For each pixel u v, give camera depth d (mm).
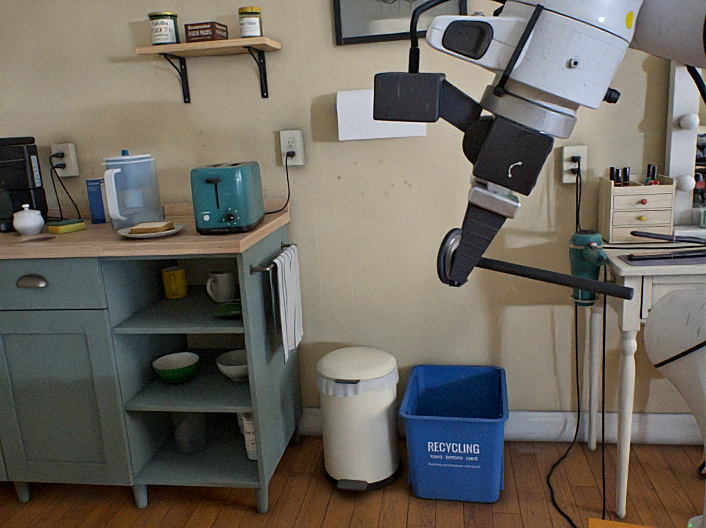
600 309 2015
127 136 2211
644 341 693
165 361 2064
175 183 2224
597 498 1878
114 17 2119
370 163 2101
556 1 387
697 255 1627
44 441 1927
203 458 2014
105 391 1841
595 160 1989
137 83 2160
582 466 2050
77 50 2166
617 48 400
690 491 1885
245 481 1868
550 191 2033
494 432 1810
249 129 2138
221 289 1996
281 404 2041
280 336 2047
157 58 2129
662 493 1884
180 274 2079
